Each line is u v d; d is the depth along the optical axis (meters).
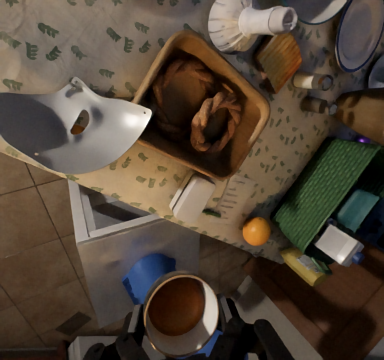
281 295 1.901
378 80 0.718
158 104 0.392
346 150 0.642
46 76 0.325
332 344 1.559
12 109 0.293
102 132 0.337
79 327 1.557
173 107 0.429
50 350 1.494
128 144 0.330
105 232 0.678
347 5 0.513
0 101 0.285
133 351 0.150
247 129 0.495
